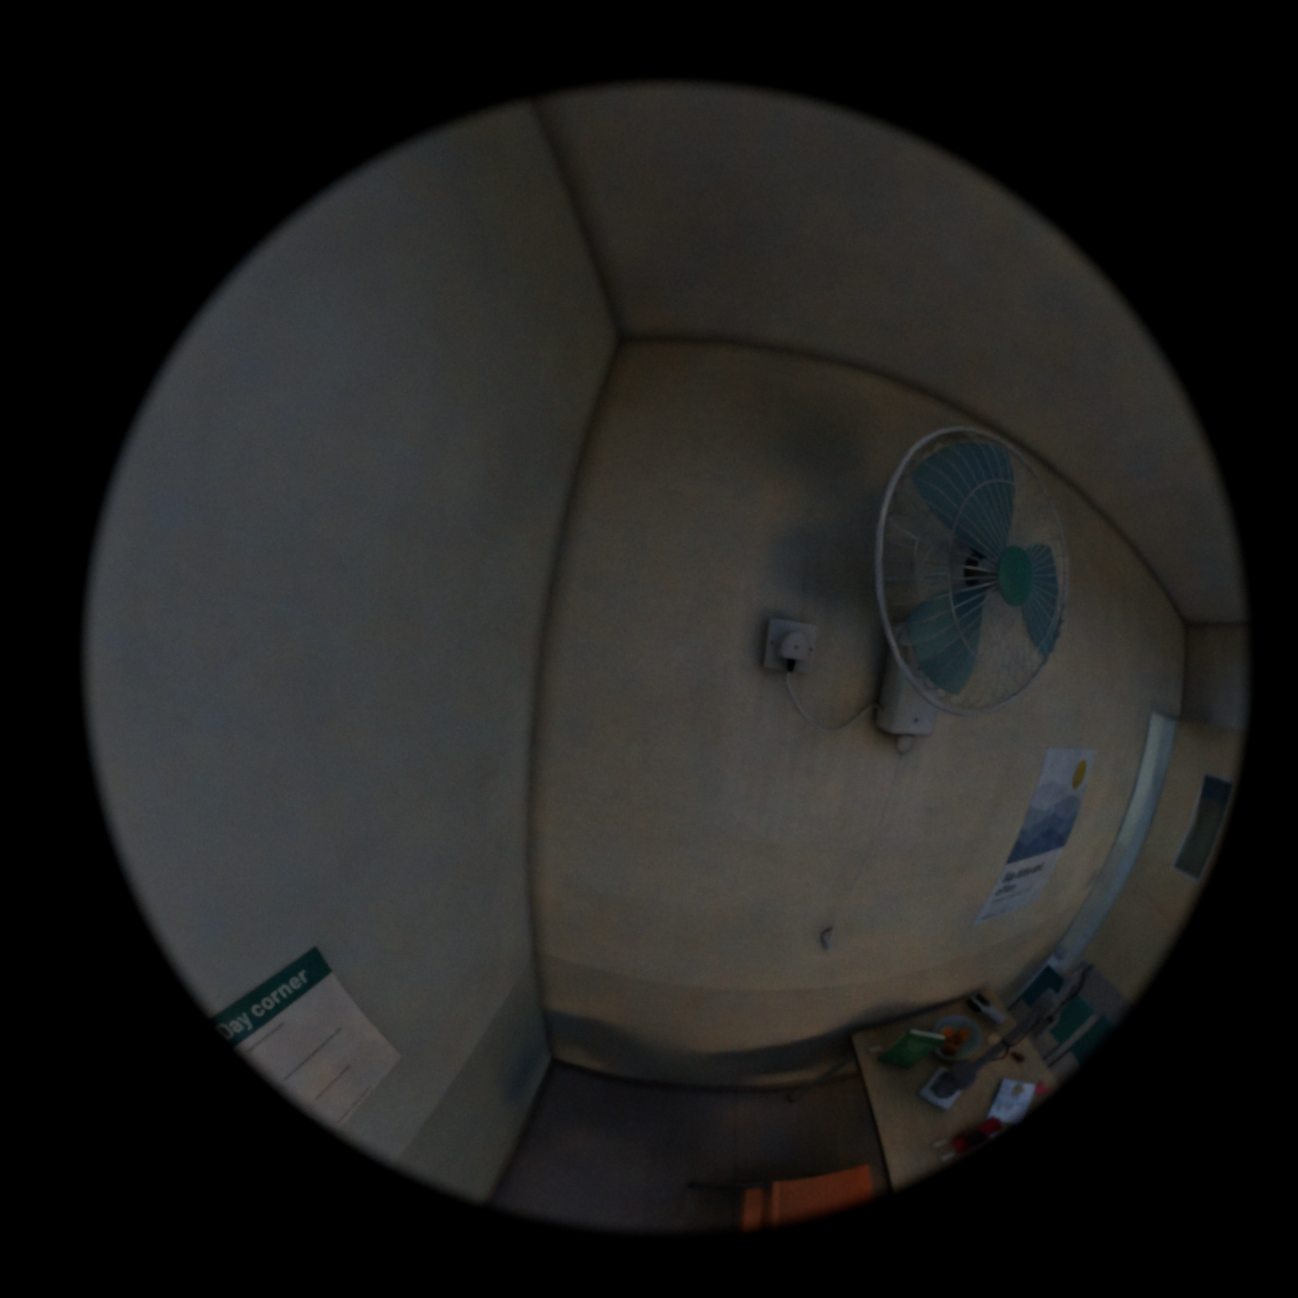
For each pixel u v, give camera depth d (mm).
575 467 584
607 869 608
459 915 359
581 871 615
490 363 267
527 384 352
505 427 347
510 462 385
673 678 585
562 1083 570
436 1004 241
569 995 639
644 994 613
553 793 615
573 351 424
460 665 378
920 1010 517
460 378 237
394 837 259
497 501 385
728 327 506
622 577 591
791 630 535
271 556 115
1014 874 491
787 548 559
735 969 586
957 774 526
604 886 611
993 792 512
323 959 108
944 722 530
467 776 408
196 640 60
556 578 604
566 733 608
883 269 223
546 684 610
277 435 84
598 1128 344
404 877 263
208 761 65
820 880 563
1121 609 412
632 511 586
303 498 129
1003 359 261
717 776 581
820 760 561
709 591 575
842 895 558
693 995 599
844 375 528
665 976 605
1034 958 435
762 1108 462
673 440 575
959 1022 356
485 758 454
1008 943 476
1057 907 440
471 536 353
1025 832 491
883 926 545
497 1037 368
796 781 566
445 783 359
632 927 608
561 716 608
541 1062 569
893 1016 531
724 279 366
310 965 88
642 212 207
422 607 297
